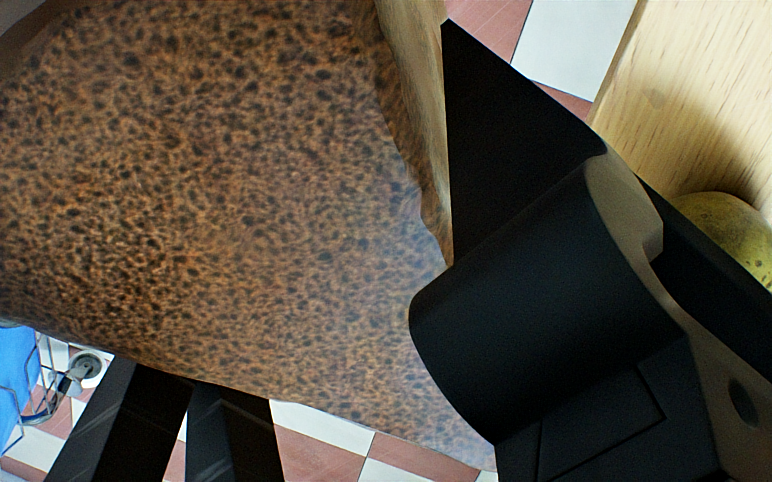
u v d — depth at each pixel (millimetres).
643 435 90
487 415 99
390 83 131
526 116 126
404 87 134
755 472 88
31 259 146
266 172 137
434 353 100
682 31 487
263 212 142
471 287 99
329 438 2299
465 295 99
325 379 164
